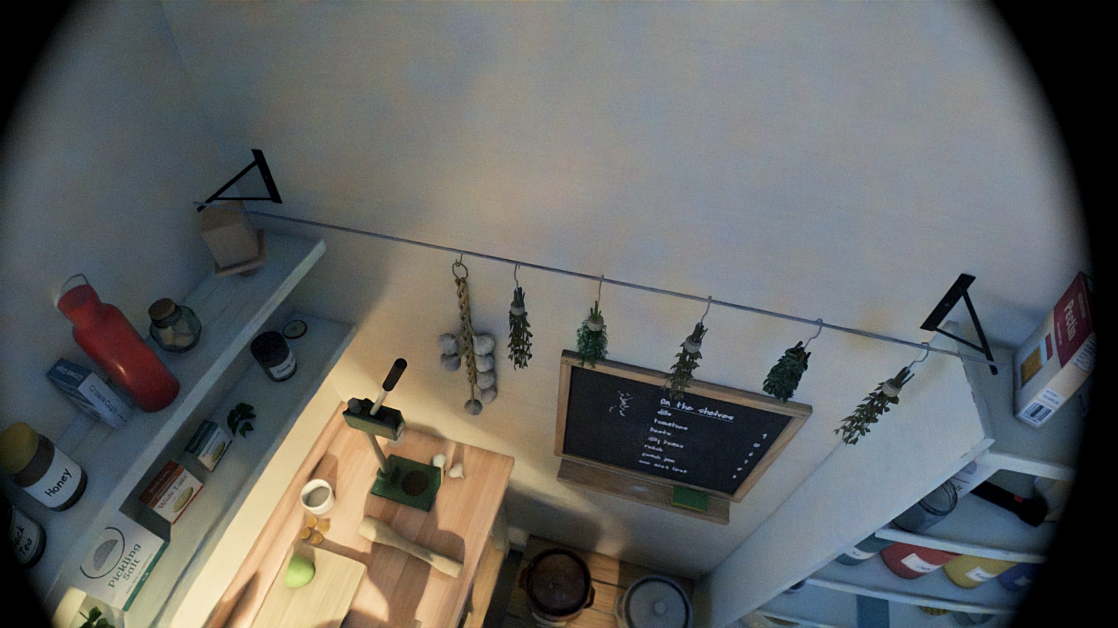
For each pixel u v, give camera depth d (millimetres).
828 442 1010
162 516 827
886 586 993
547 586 1539
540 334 1026
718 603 1537
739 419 1018
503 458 1478
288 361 1060
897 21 466
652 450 1205
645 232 768
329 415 1499
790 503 1180
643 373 994
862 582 1003
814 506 1041
